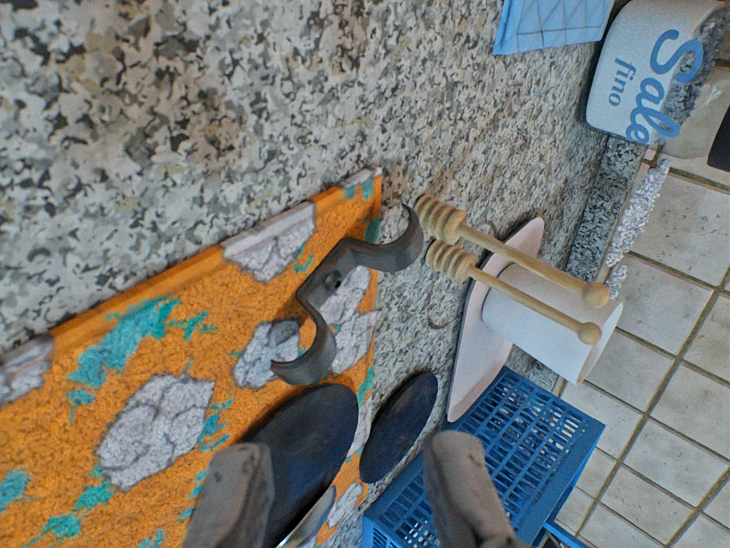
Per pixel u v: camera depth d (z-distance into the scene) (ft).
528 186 1.402
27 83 0.430
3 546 0.596
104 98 0.481
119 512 0.719
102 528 0.707
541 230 1.570
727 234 1.732
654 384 2.159
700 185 1.719
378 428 1.270
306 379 0.772
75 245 0.521
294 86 0.644
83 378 0.579
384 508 1.561
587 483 2.666
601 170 1.836
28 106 0.437
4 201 0.455
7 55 0.411
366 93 0.750
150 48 0.492
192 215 0.612
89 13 0.442
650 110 1.290
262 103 0.619
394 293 1.085
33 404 0.546
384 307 1.078
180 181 0.580
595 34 1.234
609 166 1.812
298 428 0.942
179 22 0.502
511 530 0.336
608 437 2.442
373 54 0.726
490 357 1.817
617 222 1.918
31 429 0.558
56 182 0.481
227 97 0.579
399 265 0.836
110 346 0.588
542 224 1.545
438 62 0.849
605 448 2.484
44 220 0.488
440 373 1.523
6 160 0.443
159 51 0.500
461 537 0.328
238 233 0.680
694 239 1.805
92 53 0.457
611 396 2.339
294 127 0.673
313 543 1.311
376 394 1.240
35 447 0.571
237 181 0.641
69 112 0.463
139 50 0.486
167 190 0.573
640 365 2.162
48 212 0.487
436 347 1.406
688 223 1.794
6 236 0.469
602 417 2.413
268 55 0.596
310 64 0.648
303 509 1.113
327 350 0.767
